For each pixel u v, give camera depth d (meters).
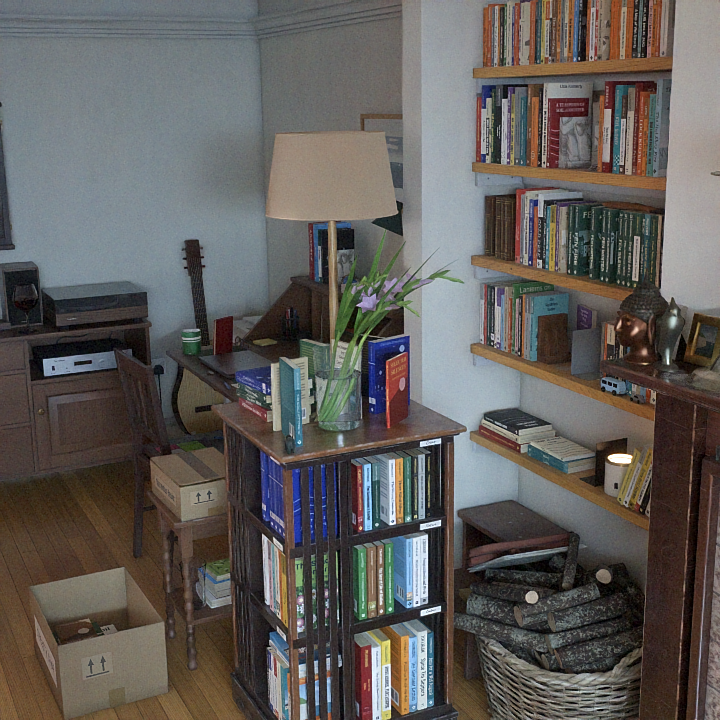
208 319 5.569
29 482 5.160
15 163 4.993
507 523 3.483
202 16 5.232
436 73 3.248
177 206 5.373
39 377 4.843
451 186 3.353
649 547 2.385
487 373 3.560
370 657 2.836
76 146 5.098
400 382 2.805
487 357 3.419
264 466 2.789
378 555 2.785
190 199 5.395
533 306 3.220
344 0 4.274
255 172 5.516
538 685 2.798
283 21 4.974
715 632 2.260
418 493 2.802
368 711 2.870
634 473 2.848
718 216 2.209
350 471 2.679
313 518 2.691
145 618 3.446
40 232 5.107
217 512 3.330
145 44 5.141
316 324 4.624
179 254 5.429
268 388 2.832
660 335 2.184
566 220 3.039
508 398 3.620
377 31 4.244
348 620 2.768
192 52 5.247
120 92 5.136
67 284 5.214
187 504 3.277
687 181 2.277
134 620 3.592
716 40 2.157
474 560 3.086
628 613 2.881
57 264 5.173
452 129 3.312
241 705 3.140
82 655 3.149
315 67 4.811
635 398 2.803
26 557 4.306
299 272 5.265
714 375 2.048
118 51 5.092
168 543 3.558
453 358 3.489
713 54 2.168
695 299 2.297
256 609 2.985
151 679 3.268
